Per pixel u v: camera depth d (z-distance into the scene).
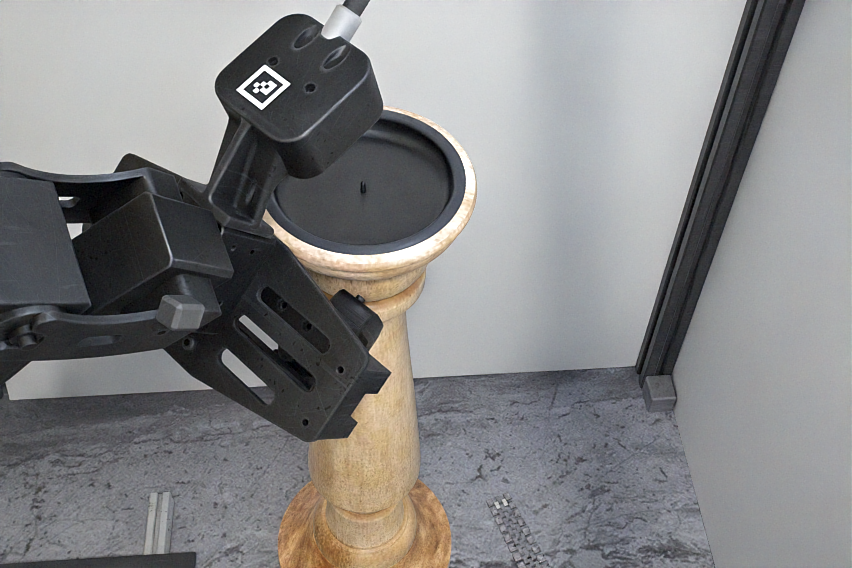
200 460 1.016
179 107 0.768
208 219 0.356
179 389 1.066
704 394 0.956
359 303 0.421
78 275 0.309
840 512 0.683
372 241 0.425
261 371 0.386
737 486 0.879
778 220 0.763
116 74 0.739
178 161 0.811
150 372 1.038
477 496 0.994
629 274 0.968
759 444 0.823
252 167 0.366
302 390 0.377
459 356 1.056
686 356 1.006
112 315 0.316
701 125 0.822
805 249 0.718
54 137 0.782
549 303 0.995
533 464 1.018
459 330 1.020
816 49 0.685
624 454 1.026
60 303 0.299
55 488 0.995
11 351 0.304
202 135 0.791
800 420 0.741
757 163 0.798
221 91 0.360
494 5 0.716
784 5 0.706
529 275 0.958
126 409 1.054
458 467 1.015
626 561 0.953
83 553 0.952
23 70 0.731
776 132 0.758
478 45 0.743
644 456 1.025
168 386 1.060
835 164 0.665
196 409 1.054
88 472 1.006
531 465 1.017
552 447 1.030
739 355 0.859
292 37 0.367
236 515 0.979
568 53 0.754
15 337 0.297
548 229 0.909
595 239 0.924
